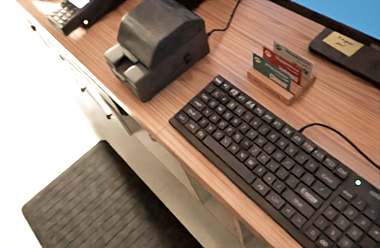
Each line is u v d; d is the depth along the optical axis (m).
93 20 0.746
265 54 0.558
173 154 0.564
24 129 1.887
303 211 0.437
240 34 0.653
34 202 1.612
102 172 1.631
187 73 0.625
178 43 0.559
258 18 0.668
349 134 0.502
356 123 0.509
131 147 1.690
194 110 0.554
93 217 1.515
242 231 1.053
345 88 0.545
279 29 0.641
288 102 0.535
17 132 1.884
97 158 1.679
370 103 0.522
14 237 1.547
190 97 0.594
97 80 0.670
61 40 0.746
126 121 1.520
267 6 0.681
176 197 1.504
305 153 0.479
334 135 0.505
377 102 0.521
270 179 0.468
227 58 0.627
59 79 2.049
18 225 1.576
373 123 0.504
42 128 1.866
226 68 0.614
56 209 1.571
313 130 0.516
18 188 1.685
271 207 0.454
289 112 0.541
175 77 0.609
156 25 0.546
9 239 1.546
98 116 1.837
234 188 0.490
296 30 0.632
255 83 0.581
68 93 1.972
